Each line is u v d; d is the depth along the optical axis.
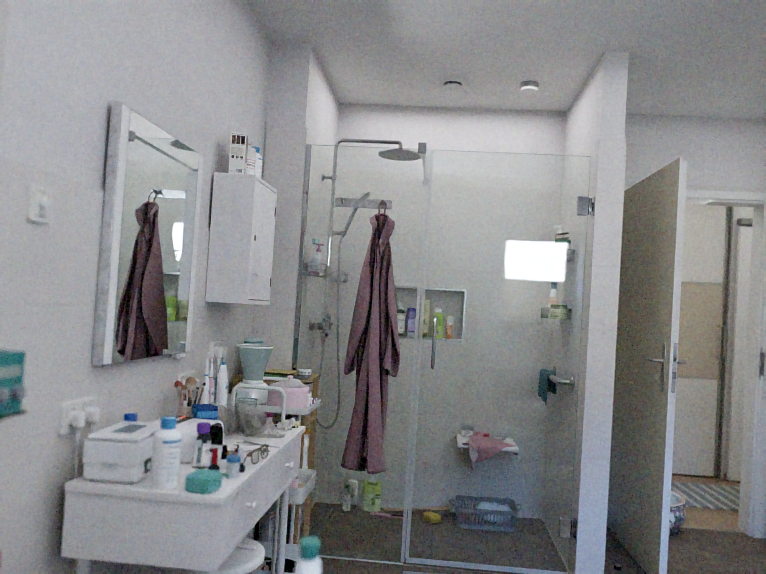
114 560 1.506
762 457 3.798
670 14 2.651
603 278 3.011
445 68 3.396
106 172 1.697
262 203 2.583
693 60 3.095
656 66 3.195
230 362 2.827
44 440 1.500
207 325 2.517
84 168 1.616
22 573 1.448
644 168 3.931
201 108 2.351
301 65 3.172
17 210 1.357
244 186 2.472
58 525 1.578
